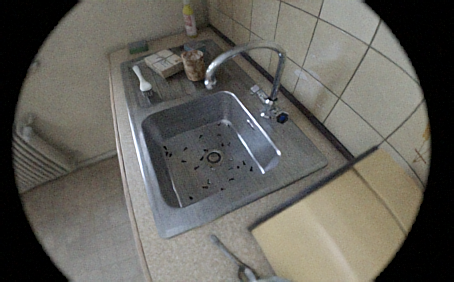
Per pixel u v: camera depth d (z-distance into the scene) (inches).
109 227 47.01
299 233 10.79
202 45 31.80
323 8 14.25
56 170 48.00
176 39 36.54
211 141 28.35
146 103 25.65
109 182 54.81
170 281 13.48
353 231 9.28
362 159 11.17
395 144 13.48
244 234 15.44
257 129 22.63
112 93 27.25
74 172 57.19
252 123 23.30
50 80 33.56
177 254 14.68
